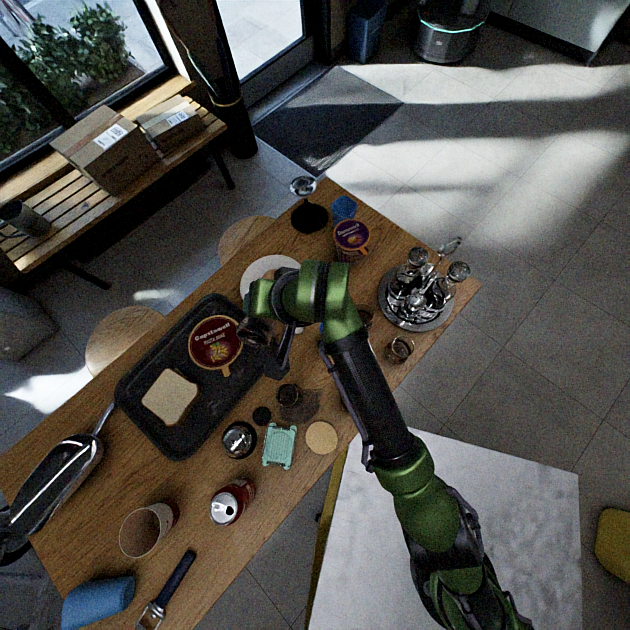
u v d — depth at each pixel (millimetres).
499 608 359
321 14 2258
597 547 1314
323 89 2450
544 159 2102
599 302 1724
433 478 282
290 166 2184
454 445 712
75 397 722
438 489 288
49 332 1777
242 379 716
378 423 268
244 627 1294
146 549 547
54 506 593
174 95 1800
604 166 2055
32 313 1706
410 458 268
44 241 1507
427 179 2088
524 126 2216
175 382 688
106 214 1565
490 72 2431
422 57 2535
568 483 676
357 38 2394
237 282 811
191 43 1706
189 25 1648
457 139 2204
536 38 2495
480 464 696
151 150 1592
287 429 652
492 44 2545
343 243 716
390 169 2133
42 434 696
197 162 2219
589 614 1261
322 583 632
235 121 1940
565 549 636
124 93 1755
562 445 1479
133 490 647
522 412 1539
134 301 1859
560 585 616
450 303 750
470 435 1512
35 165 1636
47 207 1572
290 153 2223
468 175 2085
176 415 663
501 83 2382
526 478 682
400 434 271
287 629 1285
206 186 2154
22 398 1680
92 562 606
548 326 1689
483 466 694
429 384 1608
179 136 1660
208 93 1952
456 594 328
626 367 1594
